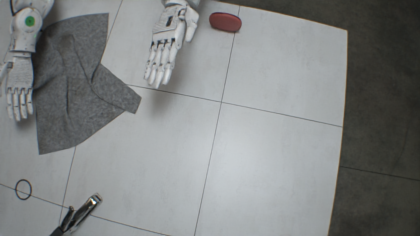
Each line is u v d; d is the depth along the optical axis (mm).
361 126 1592
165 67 618
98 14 903
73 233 762
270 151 807
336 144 809
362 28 1730
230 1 1769
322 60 864
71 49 877
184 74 857
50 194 785
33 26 720
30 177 796
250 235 760
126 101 831
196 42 879
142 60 868
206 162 803
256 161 802
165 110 835
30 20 710
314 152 805
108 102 837
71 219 719
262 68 859
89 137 820
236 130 821
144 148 812
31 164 804
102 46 873
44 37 867
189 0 642
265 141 813
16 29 696
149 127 825
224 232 762
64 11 915
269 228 763
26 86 763
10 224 764
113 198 783
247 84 849
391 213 1481
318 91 843
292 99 838
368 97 1629
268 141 813
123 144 815
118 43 882
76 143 807
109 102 833
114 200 782
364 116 1605
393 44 1708
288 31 885
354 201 1503
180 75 856
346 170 1541
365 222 1476
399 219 1471
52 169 801
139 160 805
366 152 1560
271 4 1764
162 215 773
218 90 846
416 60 1684
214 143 814
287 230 761
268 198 780
